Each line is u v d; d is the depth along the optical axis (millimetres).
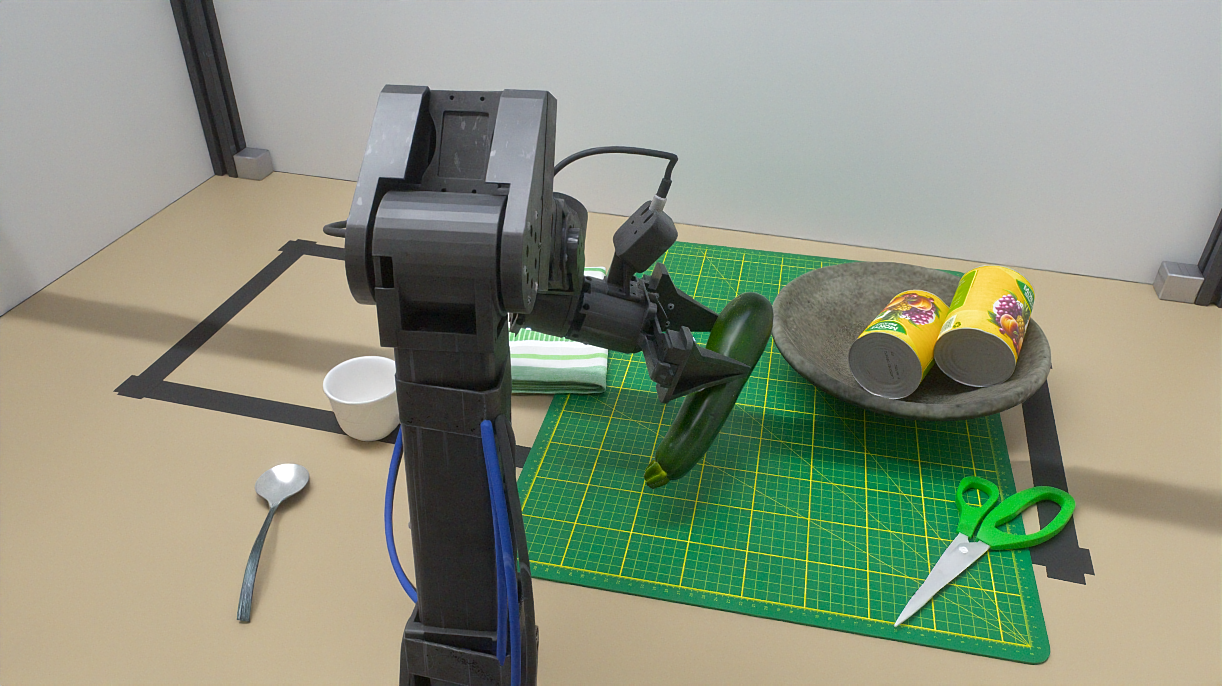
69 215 1146
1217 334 1059
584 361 983
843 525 802
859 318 1025
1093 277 1165
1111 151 1077
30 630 708
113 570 758
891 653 696
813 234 1236
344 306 1095
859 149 1155
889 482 847
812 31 1092
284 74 1315
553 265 648
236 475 853
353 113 1321
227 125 1351
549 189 487
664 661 689
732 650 697
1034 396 960
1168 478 858
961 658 693
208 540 786
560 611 726
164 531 794
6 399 943
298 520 806
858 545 782
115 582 747
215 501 824
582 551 775
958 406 829
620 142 1236
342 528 798
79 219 1162
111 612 722
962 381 916
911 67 1085
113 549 776
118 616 719
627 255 733
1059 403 951
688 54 1146
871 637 708
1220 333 1061
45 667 681
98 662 685
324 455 876
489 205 433
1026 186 1126
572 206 781
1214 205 1080
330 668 682
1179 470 868
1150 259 1135
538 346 1008
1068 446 895
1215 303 1114
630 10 1135
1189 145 1052
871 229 1210
